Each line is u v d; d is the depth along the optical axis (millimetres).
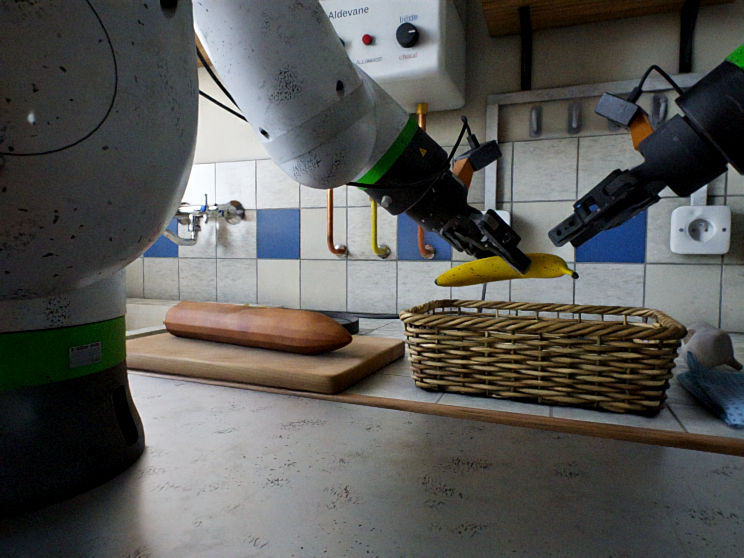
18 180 117
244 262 1201
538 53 949
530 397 454
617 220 565
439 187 574
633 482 296
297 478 299
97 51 125
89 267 146
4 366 258
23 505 257
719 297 858
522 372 448
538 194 955
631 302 907
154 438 361
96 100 125
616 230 910
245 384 511
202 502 270
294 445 350
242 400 454
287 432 375
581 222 529
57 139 119
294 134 395
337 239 1110
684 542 235
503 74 974
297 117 388
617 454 337
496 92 980
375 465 318
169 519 253
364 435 370
